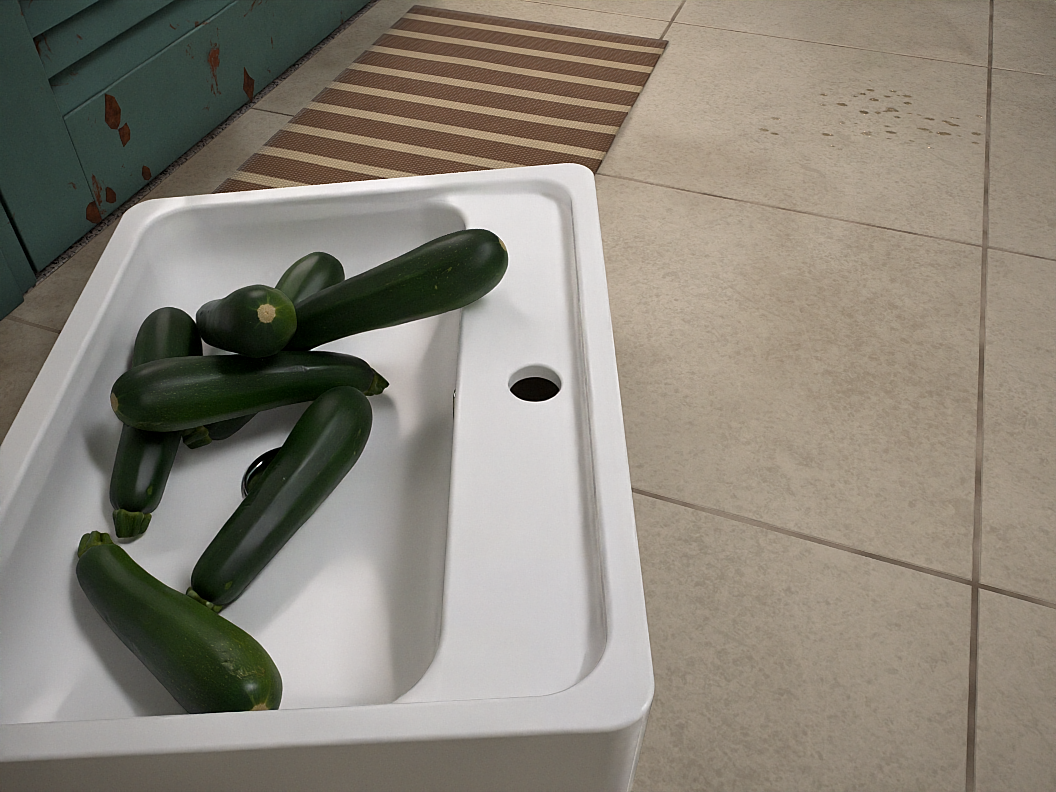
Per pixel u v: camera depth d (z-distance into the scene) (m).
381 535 0.641
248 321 0.611
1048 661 0.636
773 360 0.855
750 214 1.026
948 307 0.909
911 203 1.040
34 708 0.537
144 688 0.554
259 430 0.719
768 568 0.692
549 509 0.539
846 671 0.632
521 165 1.093
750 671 0.632
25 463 0.586
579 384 0.614
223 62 1.134
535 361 0.630
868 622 0.659
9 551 0.559
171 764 0.448
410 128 1.157
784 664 0.635
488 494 0.548
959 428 0.793
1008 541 0.708
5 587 0.554
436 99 1.211
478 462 0.565
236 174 1.082
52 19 0.888
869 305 0.912
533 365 0.630
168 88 1.054
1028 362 0.852
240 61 1.165
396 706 0.444
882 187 1.064
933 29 1.370
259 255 0.814
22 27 0.852
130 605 0.547
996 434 0.788
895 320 0.895
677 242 0.989
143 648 0.530
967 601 0.671
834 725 0.604
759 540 0.710
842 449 0.776
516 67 1.277
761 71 1.275
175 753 0.440
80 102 0.943
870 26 1.378
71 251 0.981
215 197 0.794
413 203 0.784
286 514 0.610
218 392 0.641
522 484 0.553
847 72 1.272
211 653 0.503
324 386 0.688
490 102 1.205
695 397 0.821
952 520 0.723
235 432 0.706
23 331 0.889
